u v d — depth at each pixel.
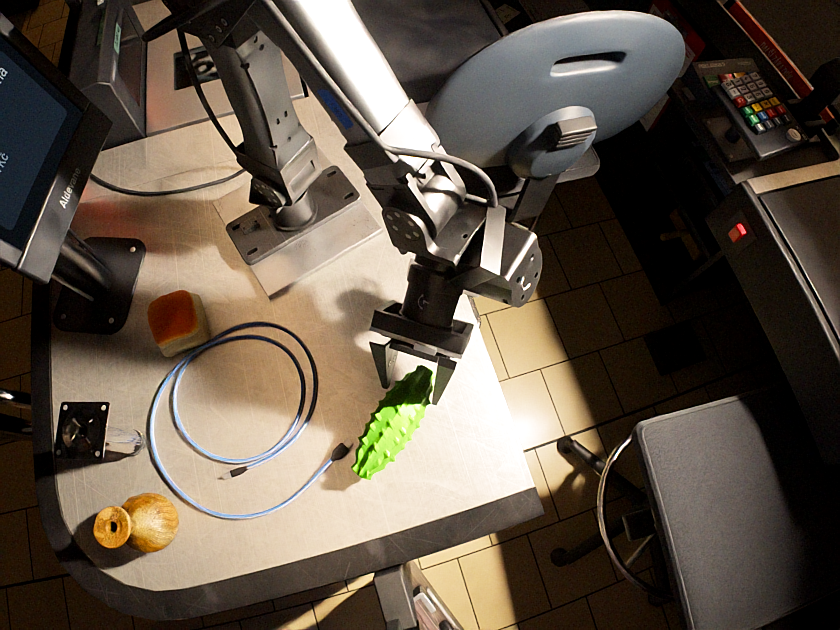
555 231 1.633
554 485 1.316
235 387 0.578
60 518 0.502
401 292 0.634
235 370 0.586
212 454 0.542
